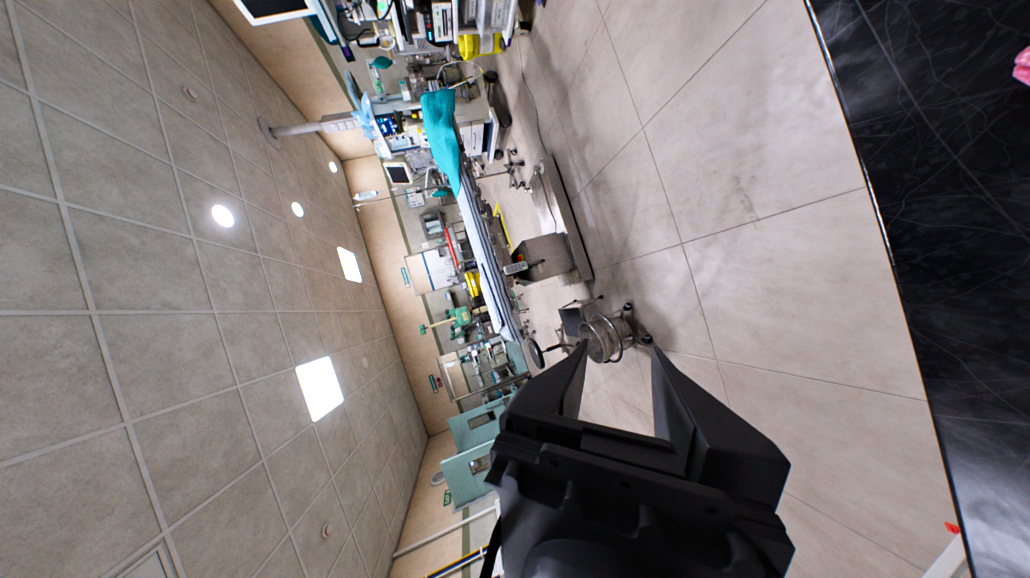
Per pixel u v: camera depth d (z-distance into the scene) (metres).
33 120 1.060
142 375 1.187
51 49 1.185
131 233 1.317
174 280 1.469
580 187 1.714
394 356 5.151
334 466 2.340
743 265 0.876
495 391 5.923
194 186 1.786
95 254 1.146
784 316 0.798
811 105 0.599
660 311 1.352
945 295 0.106
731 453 0.066
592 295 2.031
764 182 0.743
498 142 3.048
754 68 0.678
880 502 0.686
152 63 1.713
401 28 1.493
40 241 0.986
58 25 1.238
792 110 0.634
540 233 2.689
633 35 0.986
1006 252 0.090
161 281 1.397
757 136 0.723
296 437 2.017
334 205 4.421
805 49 0.577
